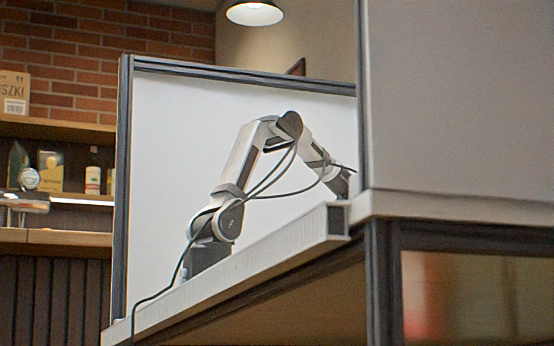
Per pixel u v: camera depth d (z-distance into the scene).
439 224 1.115
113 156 5.514
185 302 1.625
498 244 1.143
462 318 2.051
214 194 1.949
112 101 5.691
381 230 1.082
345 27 4.301
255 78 2.624
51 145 5.466
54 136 5.407
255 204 2.576
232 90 2.620
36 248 2.994
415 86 1.124
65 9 5.689
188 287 1.612
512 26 1.203
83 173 5.510
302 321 2.000
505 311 1.960
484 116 1.155
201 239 1.888
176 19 5.981
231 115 2.603
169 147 2.511
